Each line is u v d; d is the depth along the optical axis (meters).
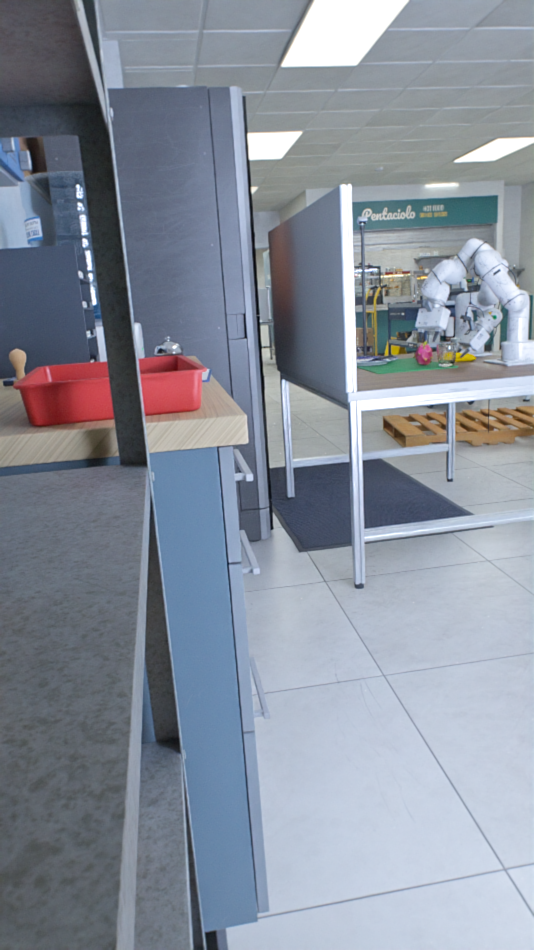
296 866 1.219
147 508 0.627
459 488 3.485
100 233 0.690
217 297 2.594
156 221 2.488
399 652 1.925
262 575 2.539
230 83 4.991
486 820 1.294
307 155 7.632
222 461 0.814
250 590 2.412
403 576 2.444
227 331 2.639
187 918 0.603
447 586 2.335
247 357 2.674
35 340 1.521
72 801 0.234
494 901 1.122
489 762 1.452
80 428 0.777
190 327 2.606
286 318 2.948
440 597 2.255
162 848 0.683
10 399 1.117
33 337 1.519
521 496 3.281
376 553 2.680
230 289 2.596
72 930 0.185
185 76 4.775
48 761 0.256
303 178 9.034
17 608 0.394
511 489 3.406
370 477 3.788
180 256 2.533
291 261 2.730
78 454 0.778
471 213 10.356
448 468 3.590
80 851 0.212
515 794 1.356
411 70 4.978
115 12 3.689
